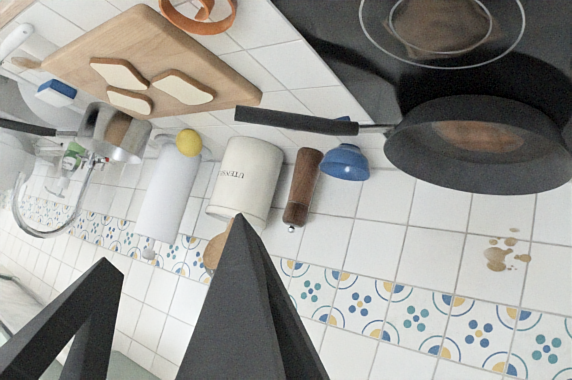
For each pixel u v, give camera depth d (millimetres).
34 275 1521
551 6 241
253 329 61
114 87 676
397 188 686
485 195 575
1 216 1988
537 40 281
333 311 693
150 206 921
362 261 688
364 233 702
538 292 479
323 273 732
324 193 787
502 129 427
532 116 353
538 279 484
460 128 464
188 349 66
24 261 1620
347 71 445
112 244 1219
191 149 830
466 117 372
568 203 482
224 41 477
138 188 1223
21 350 101
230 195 762
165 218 913
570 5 231
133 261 1123
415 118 430
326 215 769
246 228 95
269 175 776
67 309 115
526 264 504
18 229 1775
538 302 474
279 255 811
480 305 530
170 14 430
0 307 1097
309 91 533
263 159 771
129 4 454
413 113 446
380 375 597
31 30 567
